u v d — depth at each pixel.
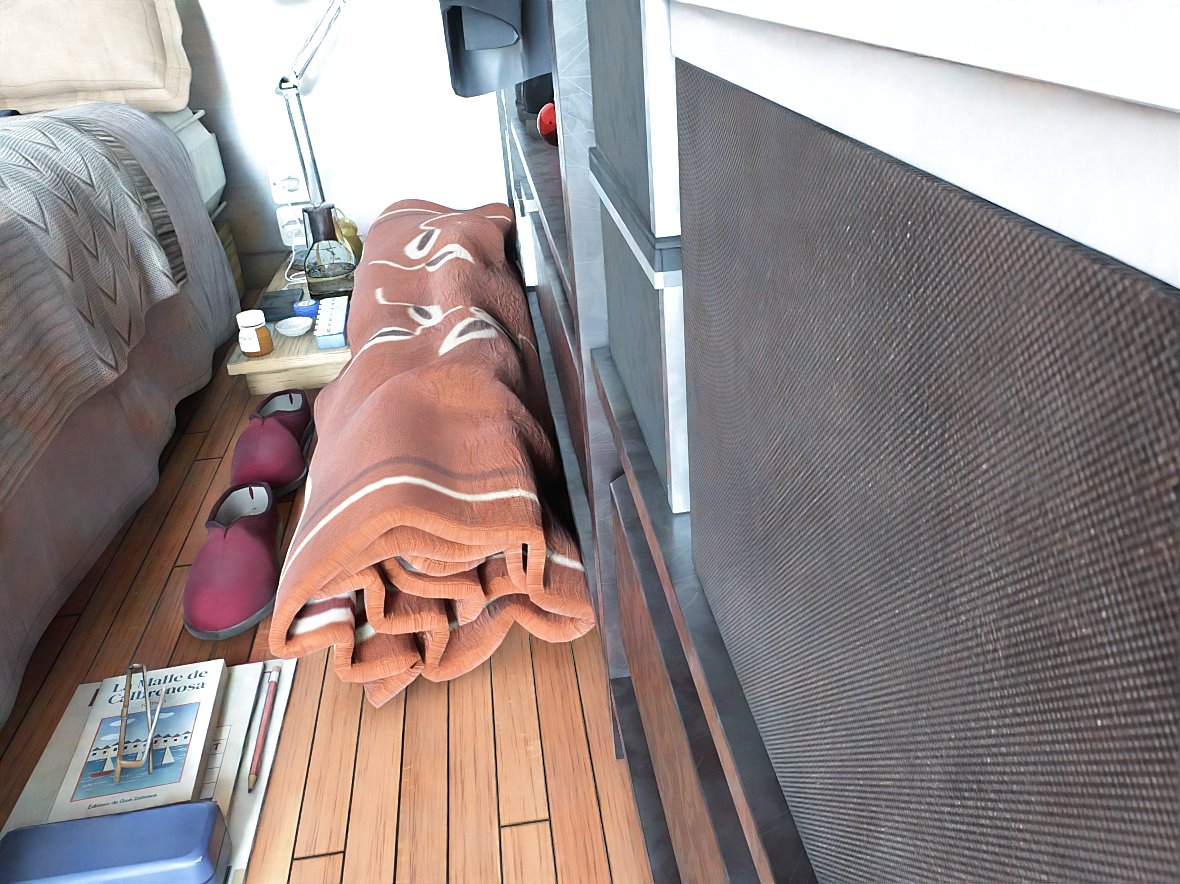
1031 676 0.144
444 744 0.860
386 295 1.413
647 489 0.487
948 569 0.167
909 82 0.162
